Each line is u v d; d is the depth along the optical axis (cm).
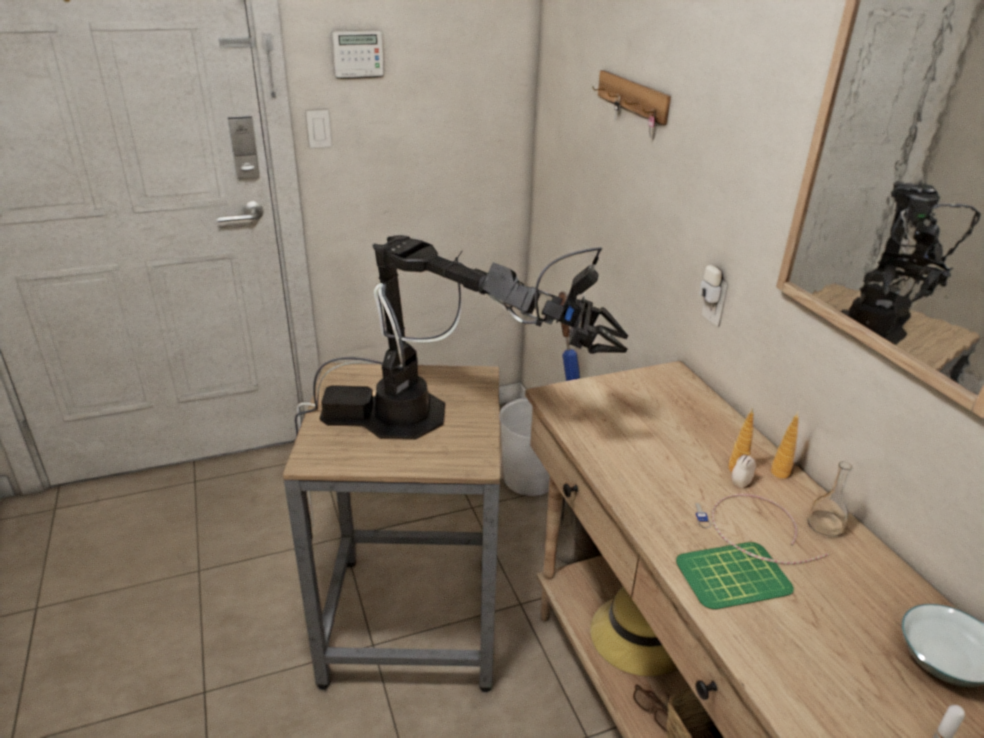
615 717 177.2
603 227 227.4
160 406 266.9
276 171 238.8
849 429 146.0
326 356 280.3
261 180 240.1
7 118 207.4
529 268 289.2
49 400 251.8
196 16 211.5
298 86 230.0
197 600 226.3
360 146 245.7
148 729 190.6
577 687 204.2
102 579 232.3
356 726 192.8
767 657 119.1
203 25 213.2
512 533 254.2
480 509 264.0
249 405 279.2
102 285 238.6
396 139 248.7
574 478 168.0
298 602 226.6
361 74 232.4
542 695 201.8
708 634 122.7
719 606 127.4
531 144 266.5
